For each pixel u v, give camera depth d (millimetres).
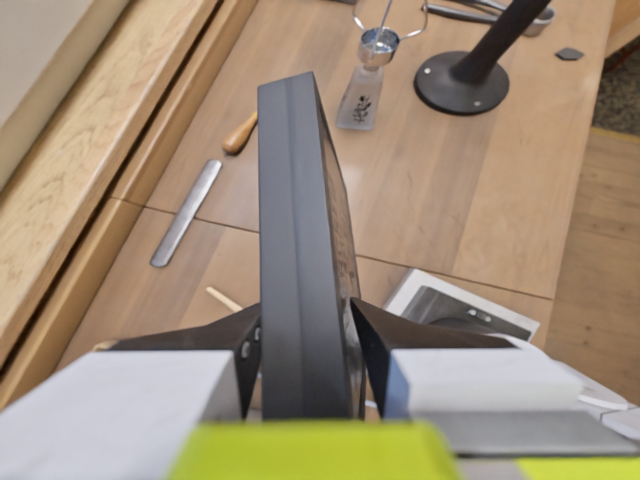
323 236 90
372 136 337
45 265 234
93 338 285
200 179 316
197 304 293
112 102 262
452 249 309
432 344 63
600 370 1121
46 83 241
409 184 325
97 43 270
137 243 306
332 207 120
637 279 1199
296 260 91
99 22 264
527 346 195
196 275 300
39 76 220
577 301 1177
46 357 261
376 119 342
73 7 224
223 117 340
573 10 382
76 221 246
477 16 366
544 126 343
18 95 212
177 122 312
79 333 286
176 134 319
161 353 57
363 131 338
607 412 112
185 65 308
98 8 258
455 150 335
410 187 324
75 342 284
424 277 286
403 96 349
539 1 228
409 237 312
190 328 75
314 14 374
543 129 342
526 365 52
